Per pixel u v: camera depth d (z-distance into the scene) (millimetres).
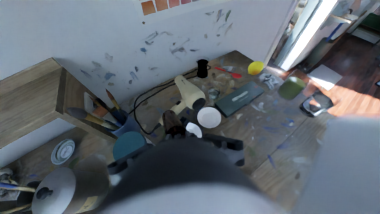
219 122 410
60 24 253
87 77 377
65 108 235
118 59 398
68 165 366
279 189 306
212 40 578
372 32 2213
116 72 426
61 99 236
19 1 190
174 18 405
